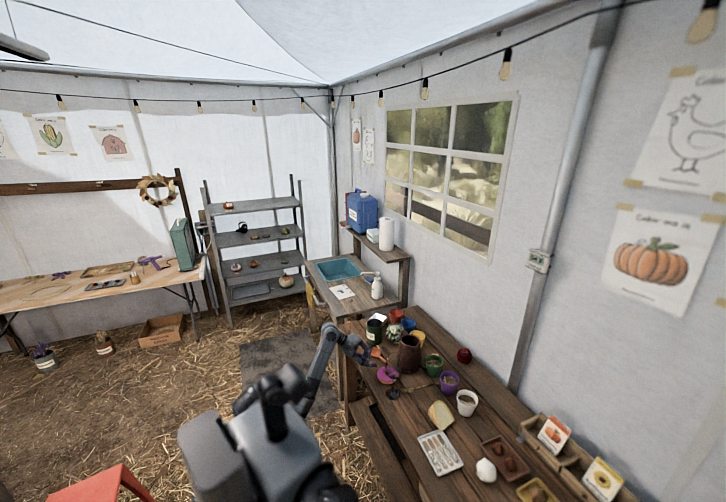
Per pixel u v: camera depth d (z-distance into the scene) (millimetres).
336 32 1744
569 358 1213
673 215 857
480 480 1103
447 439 1229
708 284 824
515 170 1309
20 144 2514
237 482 688
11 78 2375
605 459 1153
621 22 912
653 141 872
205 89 2835
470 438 1247
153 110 2746
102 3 1822
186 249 2772
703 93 778
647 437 1014
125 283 2657
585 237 1085
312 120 3297
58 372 2731
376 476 1893
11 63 2324
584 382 1174
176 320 3341
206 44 2261
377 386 1498
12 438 2184
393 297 2305
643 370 990
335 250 3936
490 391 1465
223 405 2377
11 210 2631
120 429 2210
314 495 774
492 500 1046
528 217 1287
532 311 1285
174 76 2690
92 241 2915
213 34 2181
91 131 2642
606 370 1095
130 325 3339
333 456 2007
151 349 2979
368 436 1877
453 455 1177
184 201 3045
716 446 869
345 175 3307
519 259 1365
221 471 674
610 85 954
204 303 3538
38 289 2566
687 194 834
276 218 3517
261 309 3612
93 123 2629
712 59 765
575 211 1103
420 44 1691
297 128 3269
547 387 1330
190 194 3091
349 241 3538
